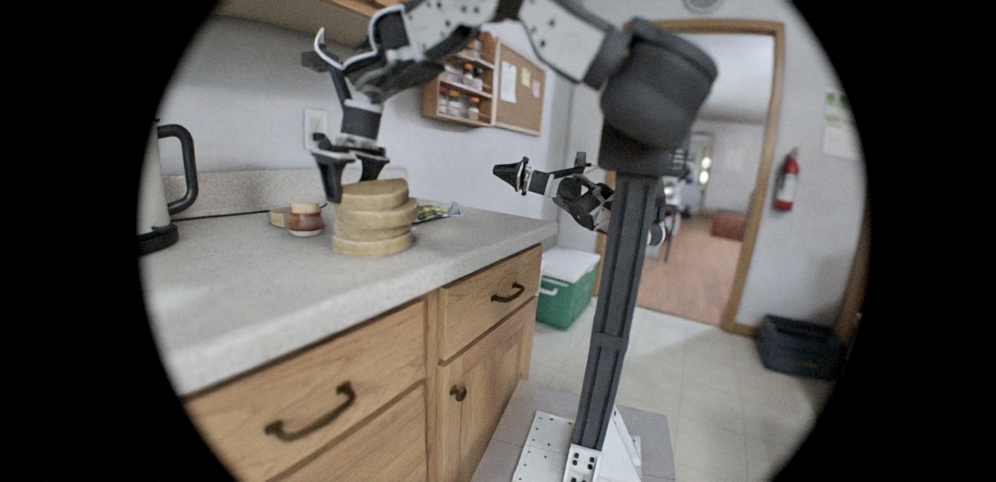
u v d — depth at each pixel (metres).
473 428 0.747
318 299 0.346
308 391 0.356
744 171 7.319
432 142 1.302
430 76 0.427
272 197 0.797
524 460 0.623
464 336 0.636
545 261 1.773
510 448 0.662
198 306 0.296
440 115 1.198
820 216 1.767
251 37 0.681
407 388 0.533
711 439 1.221
